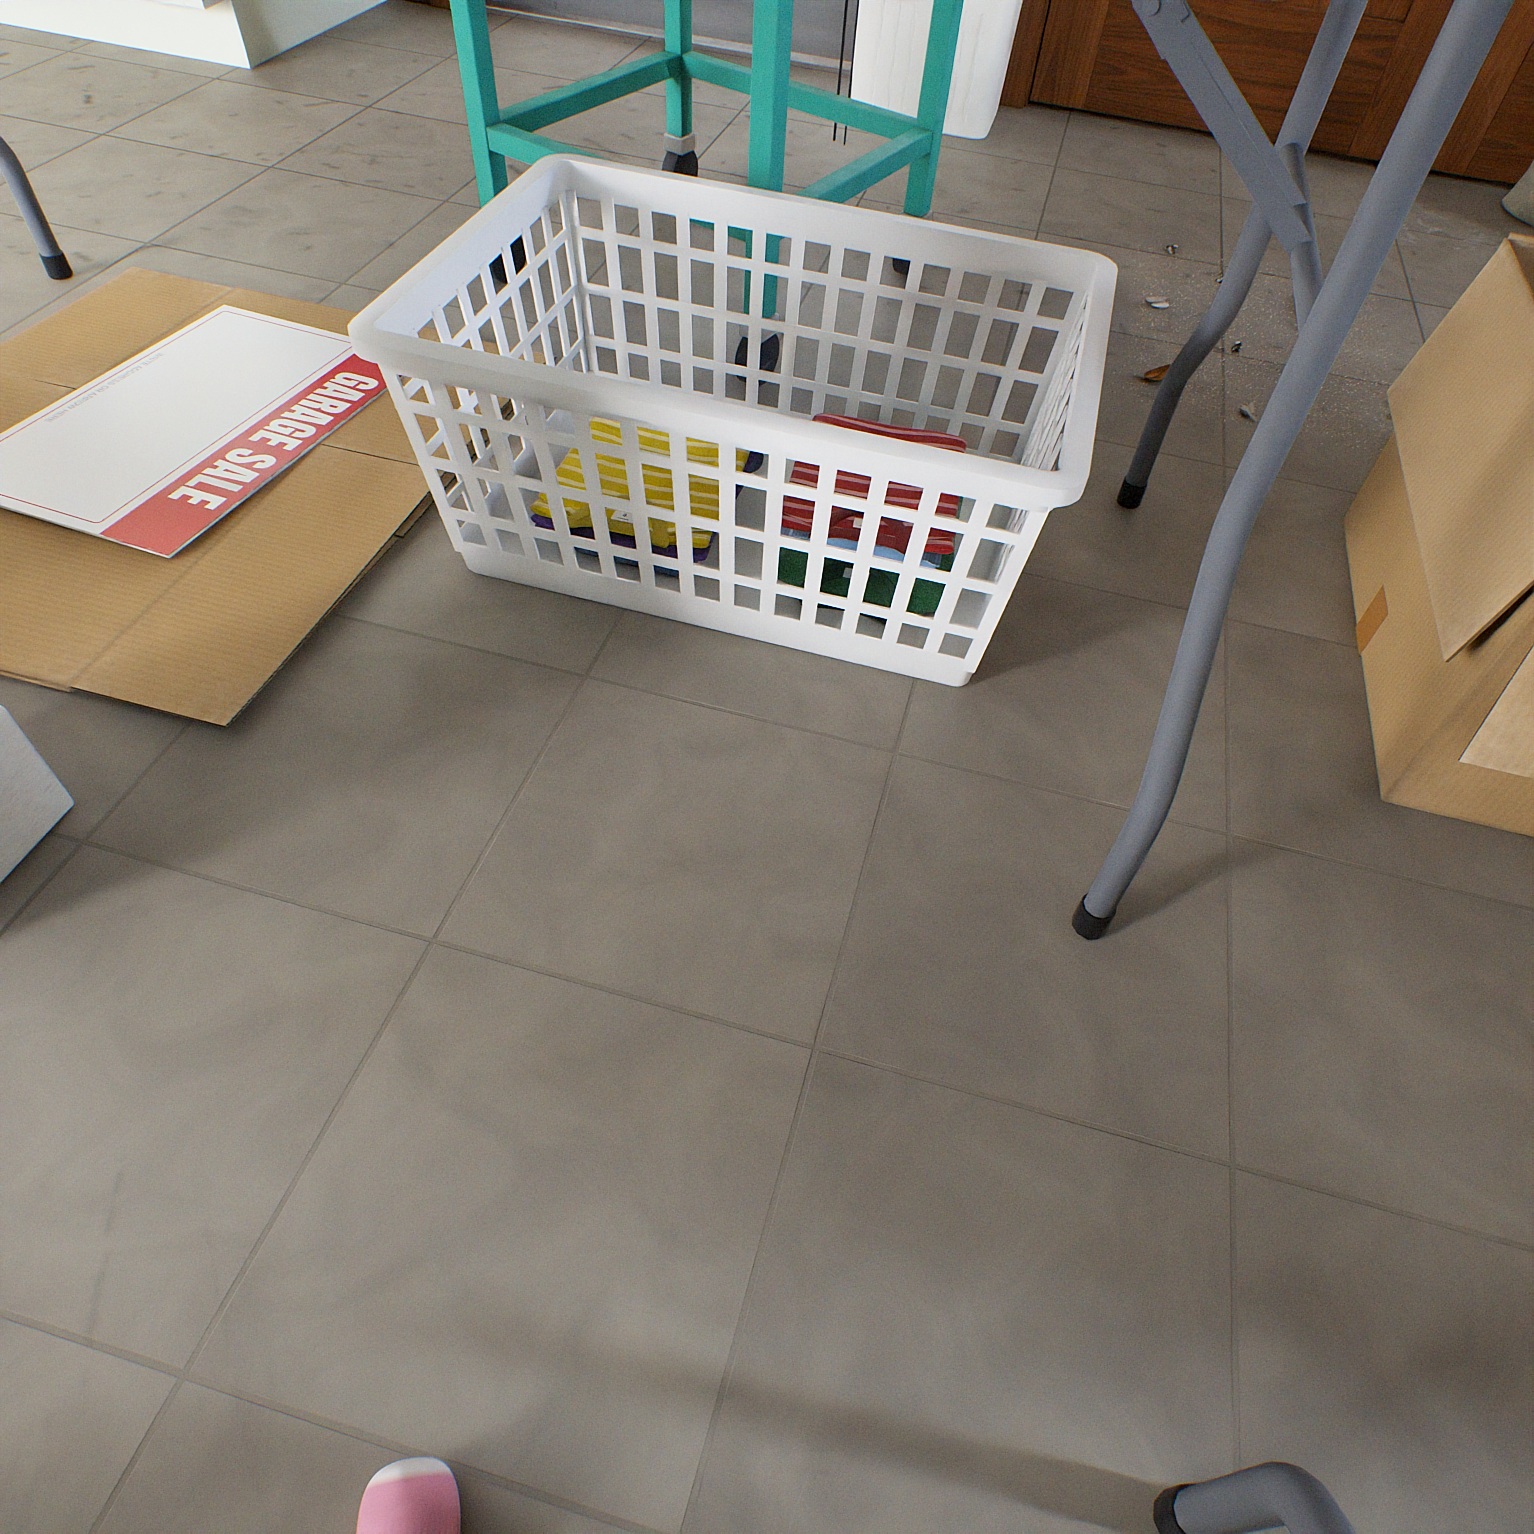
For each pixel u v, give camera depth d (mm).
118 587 998
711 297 1500
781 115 1115
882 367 1408
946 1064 765
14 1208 657
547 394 835
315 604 1004
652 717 965
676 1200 689
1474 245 1833
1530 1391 653
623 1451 598
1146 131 2086
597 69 2083
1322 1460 620
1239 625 1113
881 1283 665
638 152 1824
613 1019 768
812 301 1515
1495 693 847
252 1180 678
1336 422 1401
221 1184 675
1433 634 939
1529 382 871
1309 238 690
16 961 764
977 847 896
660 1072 745
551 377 827
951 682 1012
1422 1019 819
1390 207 541
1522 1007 833
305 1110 709
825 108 1490
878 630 1061
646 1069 746
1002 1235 690
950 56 1370
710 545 1078
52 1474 572
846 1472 599
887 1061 763
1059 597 1121
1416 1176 737
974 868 881
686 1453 599
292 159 1700
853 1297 659
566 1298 646
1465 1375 656
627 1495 584
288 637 973
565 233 1148
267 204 1588
